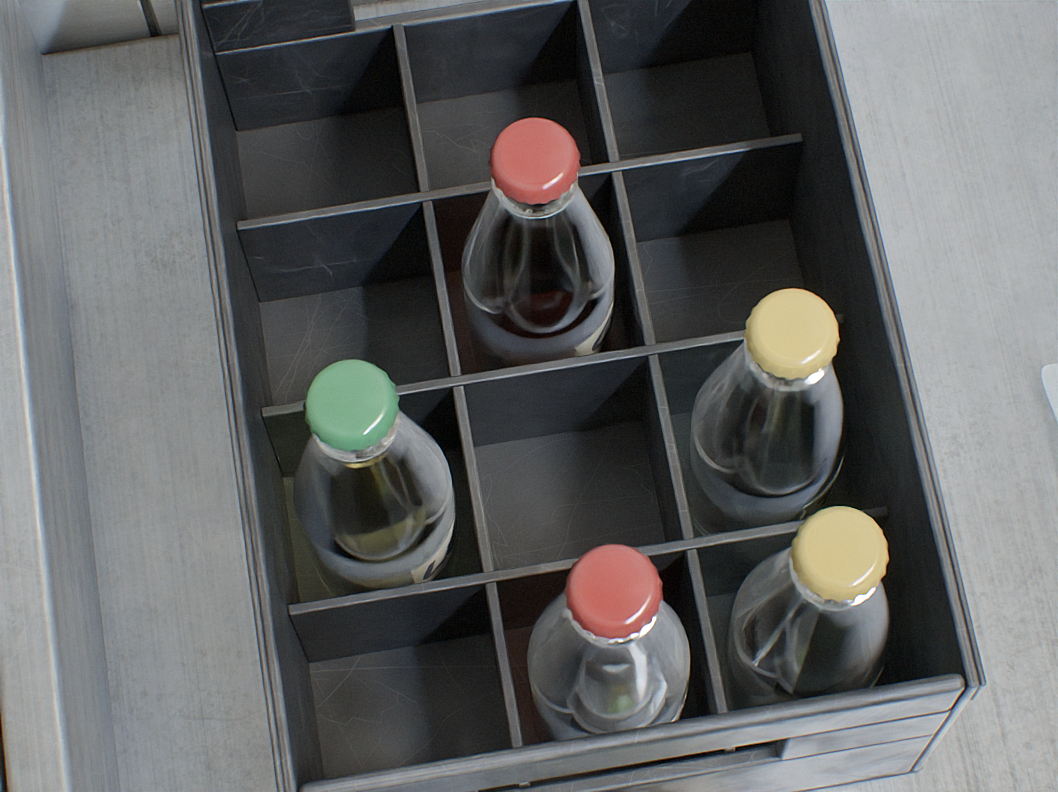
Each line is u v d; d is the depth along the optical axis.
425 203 0.866
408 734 0.870
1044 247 0.939
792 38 0.862
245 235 0.867
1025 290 0.933
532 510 0.898
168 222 0.947
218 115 0.865
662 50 0.947
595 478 0.902
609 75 0.960
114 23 0.968
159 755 0.875
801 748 0.784
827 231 0.855
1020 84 0.963
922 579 0.784
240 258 0.861
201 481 0.910
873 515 0.823
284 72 0.912
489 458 0.905
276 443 0.866
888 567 0.842
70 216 0.948
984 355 0.924
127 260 0.941
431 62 0.925
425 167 0.871
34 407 0.817
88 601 0.864
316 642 0.853
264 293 0.919
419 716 0.872
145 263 0.941
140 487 0.910
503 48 0.924
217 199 0.797
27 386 0.818
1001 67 0.966
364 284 0.928
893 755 0.825
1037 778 0.868
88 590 0.869
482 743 0.869
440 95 0.952
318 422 0.735
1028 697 0.878
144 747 0.876
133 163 0.956
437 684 0.876
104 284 0.938
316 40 0.894
